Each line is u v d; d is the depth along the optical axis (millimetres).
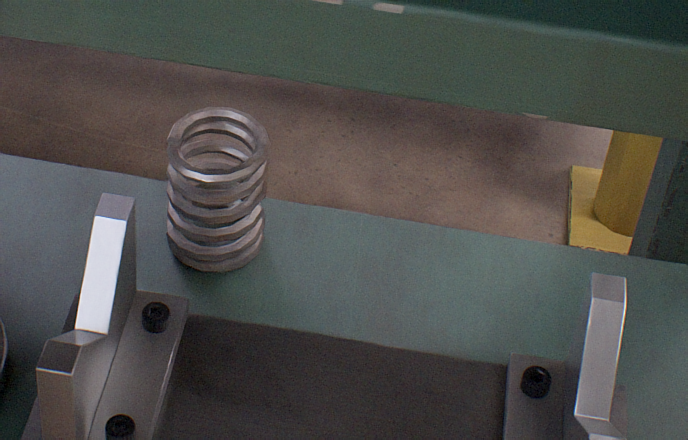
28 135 1024
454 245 738
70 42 148
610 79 139
